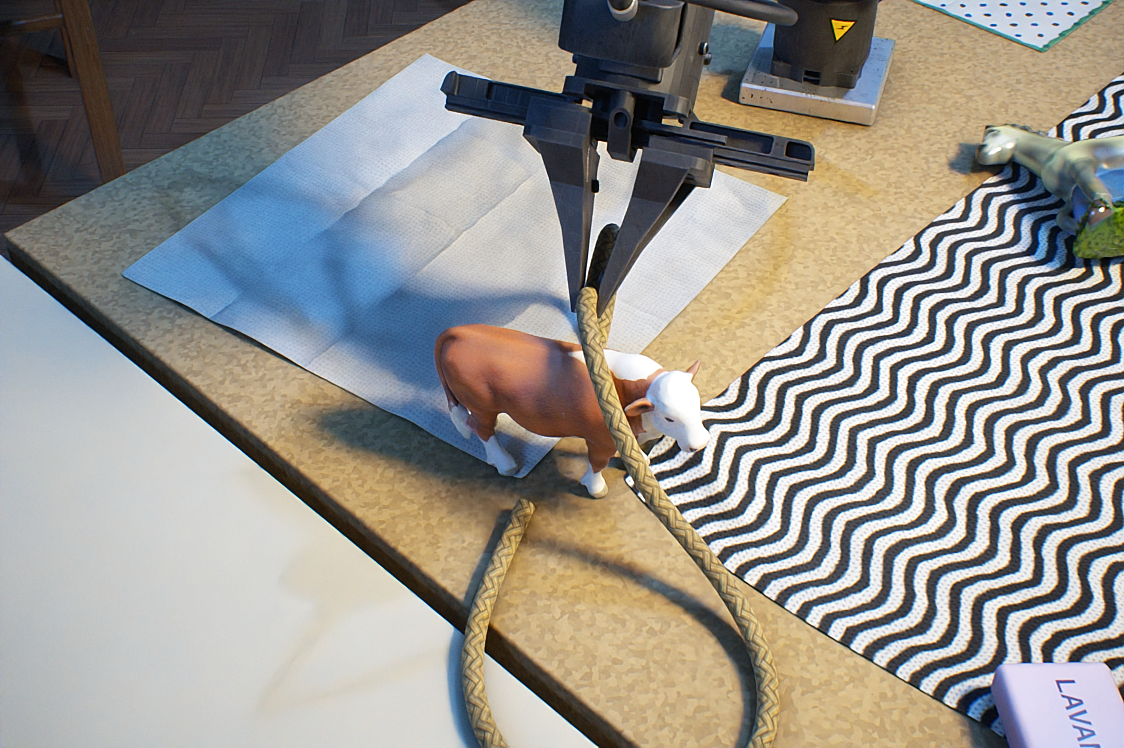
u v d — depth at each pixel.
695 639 0.628
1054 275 0.813
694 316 0.788
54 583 0.652
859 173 0.889
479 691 0.598
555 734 0.593
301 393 0.743
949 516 0.680
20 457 0.710
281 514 0.682
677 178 0.650
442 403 0.732
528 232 0.843
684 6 0.613
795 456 0.708
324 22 2.526
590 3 0.584
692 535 0.632
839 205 0.864
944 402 0.737
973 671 0.616
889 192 0.874
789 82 0.938
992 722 0.597
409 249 0.829
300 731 0.595
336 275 0.810
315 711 0.602
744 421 0.726
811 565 0.658
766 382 0.748
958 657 0.621
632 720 0.598
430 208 0.856
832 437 0.718
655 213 0.662
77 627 0.634
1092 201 0.800
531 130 0.658
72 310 0.822
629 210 0.664
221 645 0.627
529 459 0.706
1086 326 0.781
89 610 0.641
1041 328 0.780
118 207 0.863
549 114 0.663
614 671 0.616
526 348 0.661
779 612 0.639
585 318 0.649
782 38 0.933
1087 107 0.941
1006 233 0.842
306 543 0.669
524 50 0.999
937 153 0.904
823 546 0.666
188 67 2.414
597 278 0.692
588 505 0.686
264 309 0.788
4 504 0.688
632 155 0.685
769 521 0.677
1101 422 0.727
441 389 0.739
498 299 0.797
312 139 0.916
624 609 0.640
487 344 0.664
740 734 0.594
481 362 0.661
